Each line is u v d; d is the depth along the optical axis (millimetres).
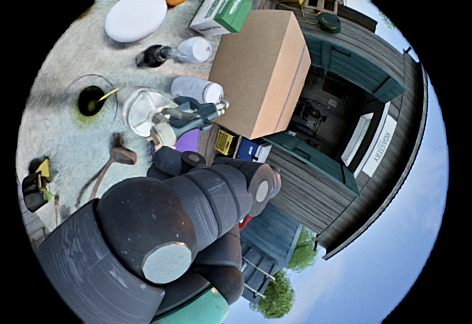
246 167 50
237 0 137
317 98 3545
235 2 141
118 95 197
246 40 569
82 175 205
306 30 1009
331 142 3712
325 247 1789
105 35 79
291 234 3322
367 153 1147
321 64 1094
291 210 2076
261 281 2036
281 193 2113
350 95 2785
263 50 549
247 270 2229
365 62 530
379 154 1017
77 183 194
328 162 1348
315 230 1874
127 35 102
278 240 3058
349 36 657
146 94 155
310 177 1755
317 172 1673
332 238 1684
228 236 54
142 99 164
